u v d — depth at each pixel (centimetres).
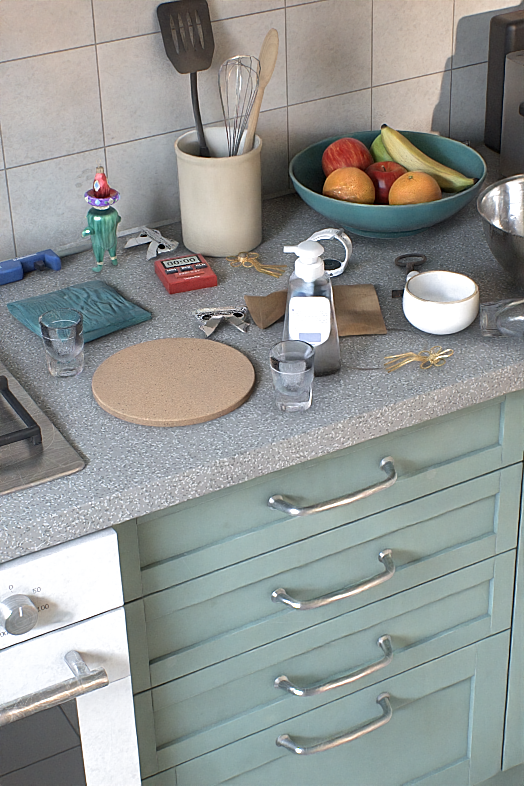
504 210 207.6
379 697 207.1
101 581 168.0
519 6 239.0
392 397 179.5
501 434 196.4
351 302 200.0
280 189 232.0
